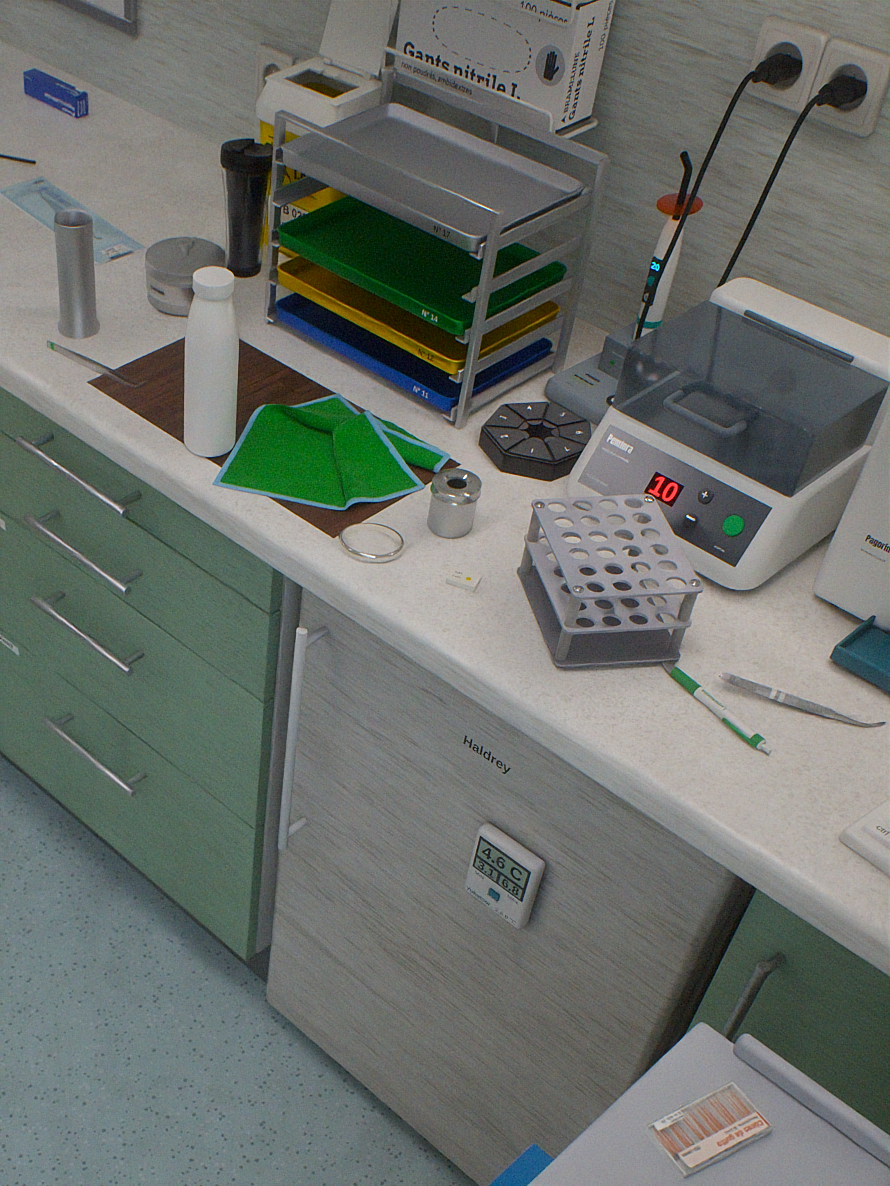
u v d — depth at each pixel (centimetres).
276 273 166.3
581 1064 158.8
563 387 158.8
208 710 176.5
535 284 156.7
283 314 167.8
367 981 184.5
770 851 117.5
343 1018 194.6
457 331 149.5
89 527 175.1
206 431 149.9
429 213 147.5
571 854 141.5
